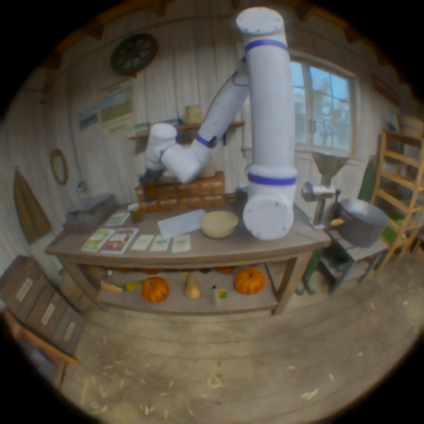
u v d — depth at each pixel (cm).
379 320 63.6
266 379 60.0
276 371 64.1
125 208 112.3
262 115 32.1
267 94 28.4
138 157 104.3
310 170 112.3
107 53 51.8
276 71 24.1
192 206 95.7
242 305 99.7
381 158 90.1
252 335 94.4
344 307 93.5
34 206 73.1
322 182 58.2
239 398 49.6
